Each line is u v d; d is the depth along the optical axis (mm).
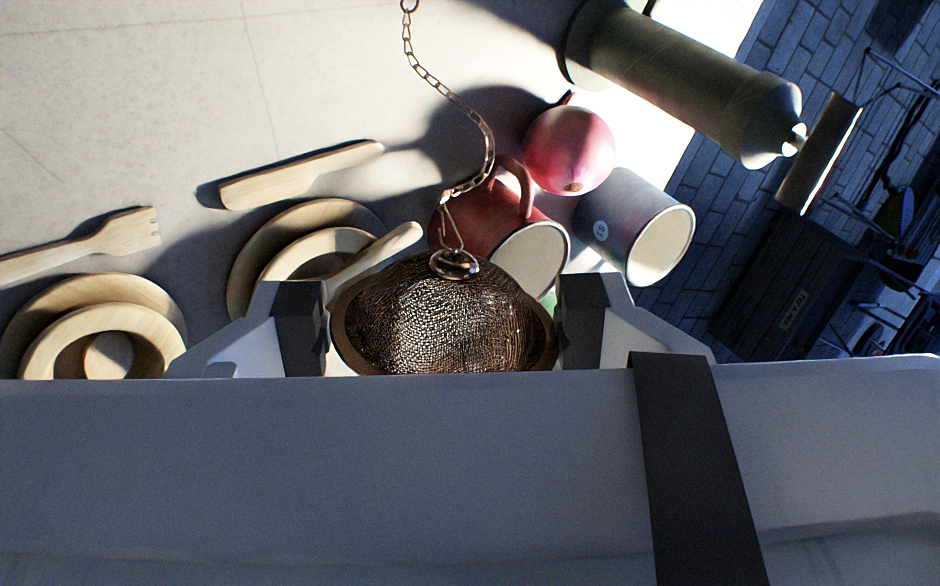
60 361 459
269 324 152
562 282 164
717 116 491
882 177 3084
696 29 653
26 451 105
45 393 117
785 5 1953
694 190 2217
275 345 156
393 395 118
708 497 92
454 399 117
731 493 93
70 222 423
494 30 527
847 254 2476
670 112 534
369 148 517
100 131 403
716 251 2521
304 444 109
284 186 495
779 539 95
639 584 91
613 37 551
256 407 115
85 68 376
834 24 2152
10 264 405
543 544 94
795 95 480
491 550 93
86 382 121
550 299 729
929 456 104
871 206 3183
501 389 119
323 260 546
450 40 511
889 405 114
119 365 475
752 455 106
